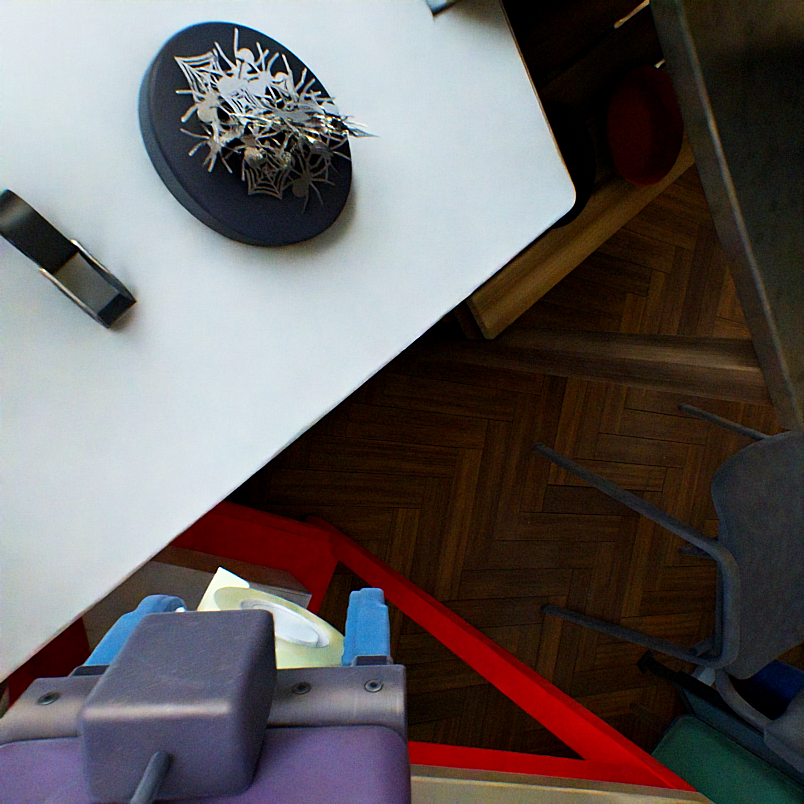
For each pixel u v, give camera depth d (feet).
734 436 6.414
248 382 1.142
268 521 3.663
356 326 1.227
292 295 1.157
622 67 2.993
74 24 0.947
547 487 5.308
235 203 1.006
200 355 1.095
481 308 2.816
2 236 0.936
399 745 0.494
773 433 6.724
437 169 1.262
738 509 3.938
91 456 1.038
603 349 2.370
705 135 1.499
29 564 1.020
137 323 1.041
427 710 5.035
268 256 1.126
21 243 0.881
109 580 1.081
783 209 1.641
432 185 1.262
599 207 3.056
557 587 5.535
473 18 1.252
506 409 4.975
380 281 1.238
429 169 1.254
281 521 3.701
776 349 1.735
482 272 1.351
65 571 1.046
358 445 4.385
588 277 5.175
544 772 1.662
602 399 5.463
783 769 5.212
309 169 1.037
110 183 0.994
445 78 1.242
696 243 5.723
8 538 1.001
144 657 0.477
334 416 4.264
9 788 0.464
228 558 3.519
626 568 5.933
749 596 4.051
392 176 1.218
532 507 5.261
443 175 1.271
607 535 5.746
